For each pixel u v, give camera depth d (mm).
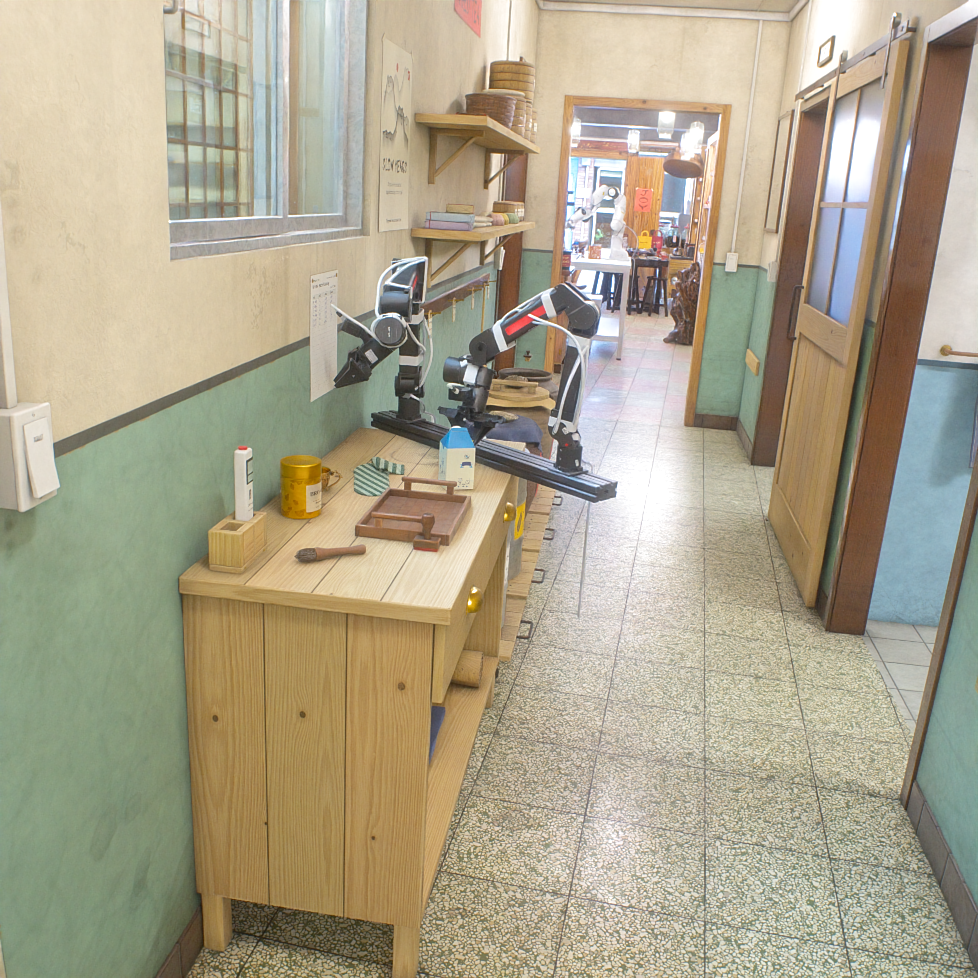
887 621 3626
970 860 2041
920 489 3464
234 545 1634
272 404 1999
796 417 4317
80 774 1362
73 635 1310
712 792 2498
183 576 1624
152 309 1445
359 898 1782
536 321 2148
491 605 2775
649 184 14863
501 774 2521
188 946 1803
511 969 1879
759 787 2531
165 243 1464
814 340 4032
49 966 1320
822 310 3997
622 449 5917
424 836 1728
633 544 4286
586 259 9381
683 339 10484
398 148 2829
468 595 1845
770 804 2461
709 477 5426
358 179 2562
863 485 3331
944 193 3025
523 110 3990
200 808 1773
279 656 1653
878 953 1971
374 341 2207
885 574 3574
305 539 1829
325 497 2081
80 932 1400
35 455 1112
